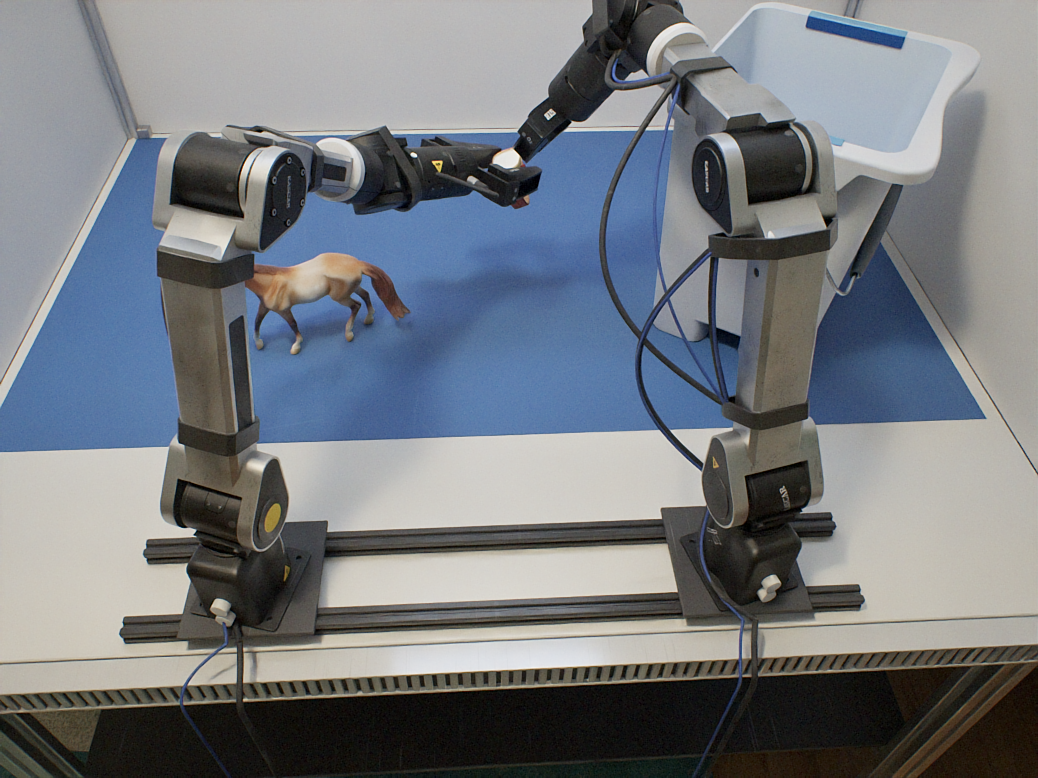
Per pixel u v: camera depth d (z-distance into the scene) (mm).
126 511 902
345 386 1036
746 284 655
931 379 1061
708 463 749
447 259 1219
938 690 1088
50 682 771
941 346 1105
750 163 615
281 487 726
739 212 618
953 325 1117
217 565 728
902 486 942
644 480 942
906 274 1213
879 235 968
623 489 933
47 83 1172
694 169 657
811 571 863
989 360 1041
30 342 1084
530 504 917
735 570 781
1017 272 983
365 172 778
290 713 1254
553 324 1123
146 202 1309
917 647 809
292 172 617
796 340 656
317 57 1376
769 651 804
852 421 1009
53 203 1179
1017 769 1438
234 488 692
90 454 956
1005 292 1006
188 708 1256
